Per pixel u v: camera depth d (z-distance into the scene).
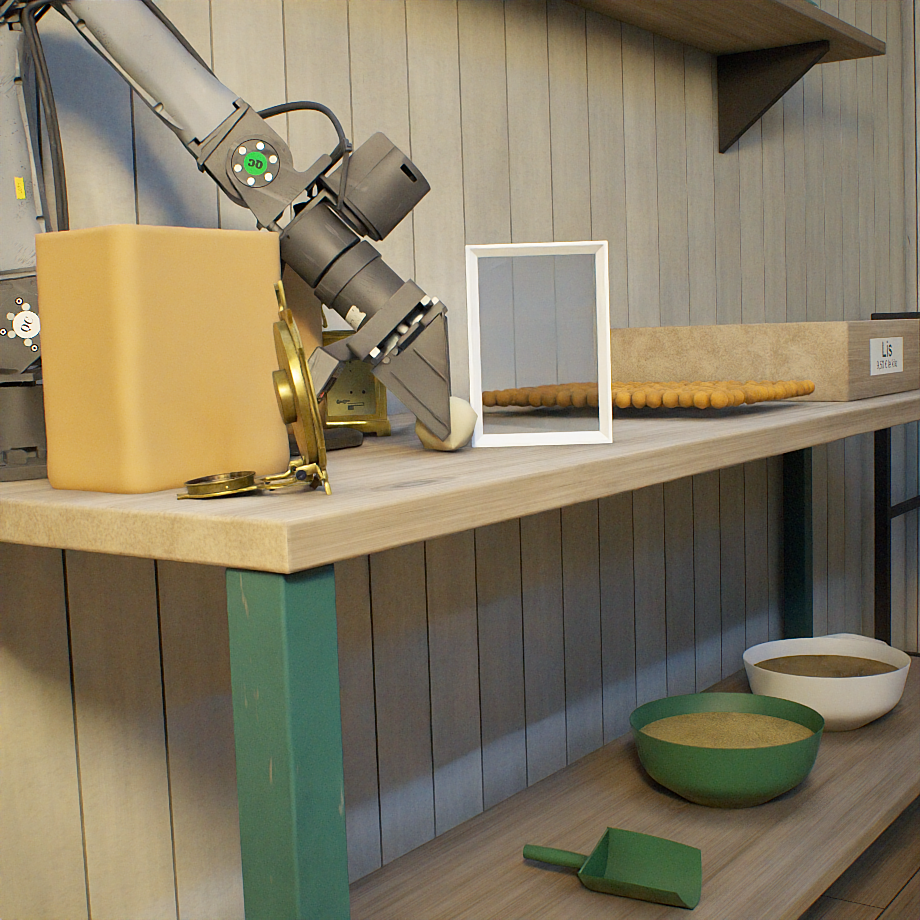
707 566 2.350
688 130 2.243
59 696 1.217
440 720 1.706
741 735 1.782
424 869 1.565
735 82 2.307
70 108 1.207
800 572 2.589
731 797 1.679
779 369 1.596
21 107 1.002
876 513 2.983
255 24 1.398
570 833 1.663
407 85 1.618
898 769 1.850
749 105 2.297
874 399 1.582
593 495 0.965
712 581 2.369
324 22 1.487
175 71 1.011
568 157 1.925
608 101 2.017
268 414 0.936
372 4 1.554
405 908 1.459
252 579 0.727
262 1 1.406
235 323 0.908
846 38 2.200
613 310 2.046
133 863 1.293
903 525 3.283
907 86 3.198
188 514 0.746
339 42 1.509
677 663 2.264
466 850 1.619
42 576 1.198
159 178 1.297
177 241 0.863
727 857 1.567
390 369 1.043
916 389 1.775
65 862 1.226
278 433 0.943
